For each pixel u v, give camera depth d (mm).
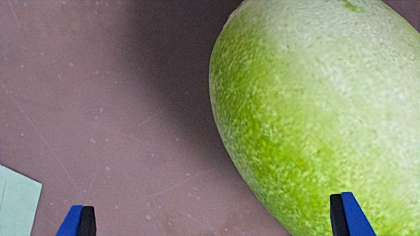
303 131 311
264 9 328
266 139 318
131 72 406
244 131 324
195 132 410
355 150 307
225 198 419
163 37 395
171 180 423
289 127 313
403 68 314
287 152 314
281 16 323
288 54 316
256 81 319
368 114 307
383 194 307
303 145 311
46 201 448
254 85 320
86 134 426
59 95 421
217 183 417
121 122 418
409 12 361
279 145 315
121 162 427
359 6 325
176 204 428
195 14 387
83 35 405
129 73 407
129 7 394
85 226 187
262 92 318
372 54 313
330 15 320
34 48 415
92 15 400
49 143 434
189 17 388
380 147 306
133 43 400
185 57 396
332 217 189
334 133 308
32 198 449
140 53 401
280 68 316
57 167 438
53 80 419
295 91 312
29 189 447
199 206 425
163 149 418
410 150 306
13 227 459
